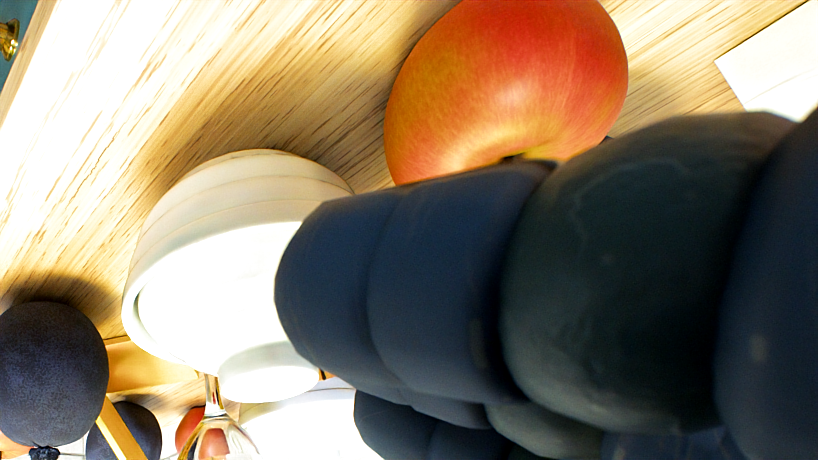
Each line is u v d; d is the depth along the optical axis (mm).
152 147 211
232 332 188
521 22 134
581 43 132
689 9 177
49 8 162
